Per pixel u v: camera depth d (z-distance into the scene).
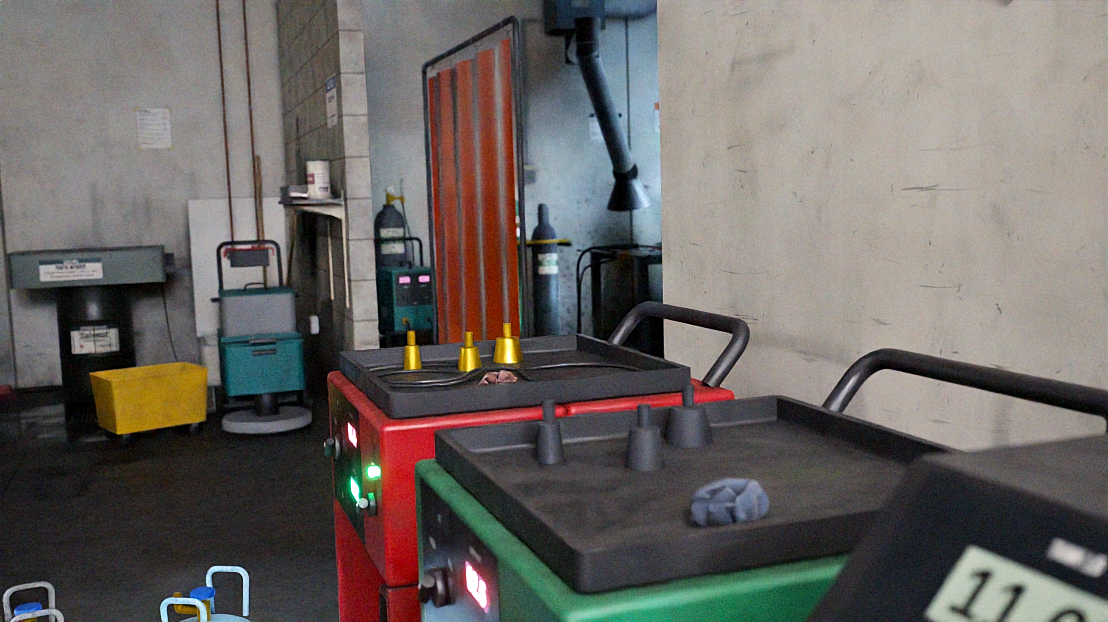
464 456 1.094
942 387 1.491
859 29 1.614
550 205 8.749
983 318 1.408
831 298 1.727
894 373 1.588
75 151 7.582
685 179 2.182
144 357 7.848
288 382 5.946
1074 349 1.269
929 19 1.468
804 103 1.764
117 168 7.679
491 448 1.236
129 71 7.649
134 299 7.792
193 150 7.832
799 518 0.854
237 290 6.246
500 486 0.977
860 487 1.042
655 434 1.133
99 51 7.575
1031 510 0.523
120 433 5.573
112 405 5.559
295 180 7.512
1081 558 0.485
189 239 7.877
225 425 5.844
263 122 7.972
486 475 1.018
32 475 5.087
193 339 7.947
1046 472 0.568
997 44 1.354
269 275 8.073
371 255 5.511
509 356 1.885
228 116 7.889
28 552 3.945
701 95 2.095
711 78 2.053
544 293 8.546
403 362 1.908
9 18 7.378
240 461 5.227
